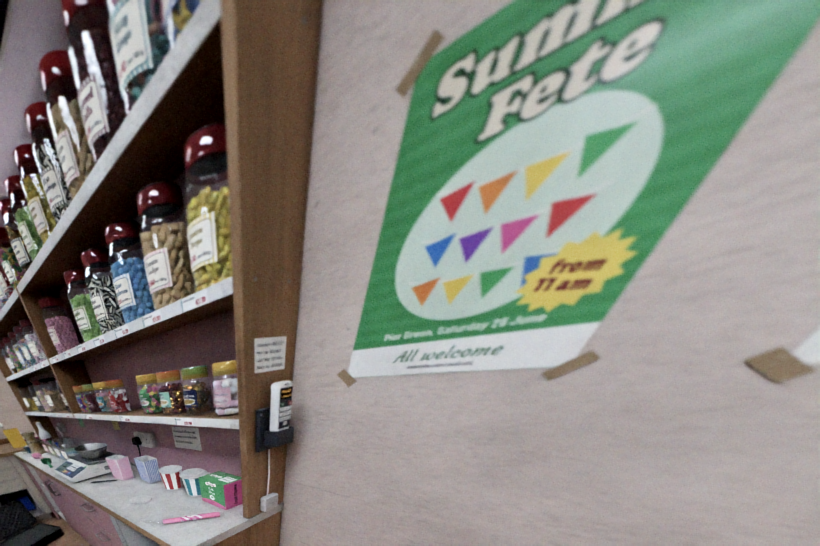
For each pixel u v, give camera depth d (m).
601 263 0.327
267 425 0.678
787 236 0.258
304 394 0.671
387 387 0.544
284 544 1.045
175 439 1.165
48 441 1.946
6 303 1.284
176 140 0.504
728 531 0.364
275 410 0.632
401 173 0.393
